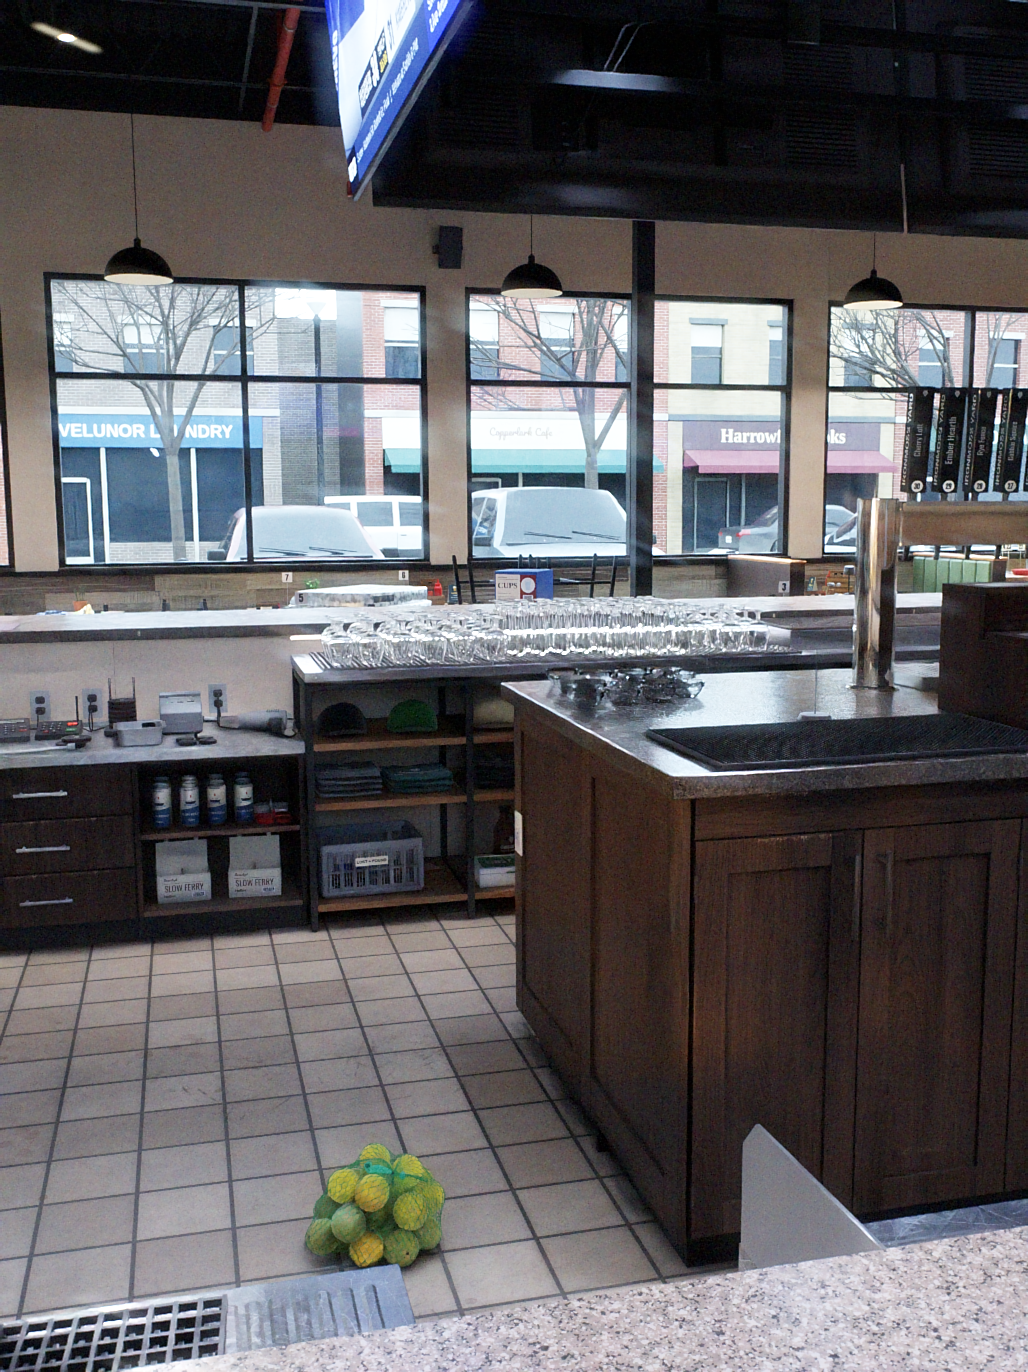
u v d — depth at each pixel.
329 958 4.461
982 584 3.052
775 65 3.992
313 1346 0.710
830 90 3.823
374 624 5.151
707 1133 2.534
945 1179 2.685
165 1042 3.770
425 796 4.789
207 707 5.064
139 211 9.589
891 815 2.542
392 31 2.810
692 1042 2.505
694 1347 0.708
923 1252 0.796
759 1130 1.338
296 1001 4.076
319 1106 3.363
